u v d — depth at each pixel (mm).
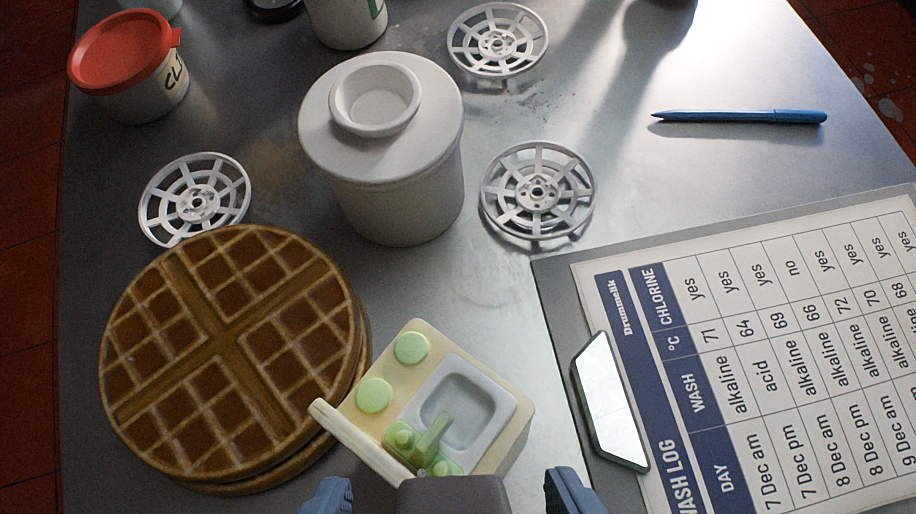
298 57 530
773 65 493
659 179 448
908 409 353
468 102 494
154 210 465
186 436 345
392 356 300
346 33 508
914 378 362
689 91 485
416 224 409
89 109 521
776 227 417
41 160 1621
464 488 131
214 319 380
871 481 336
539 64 508
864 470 340
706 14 524
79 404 396
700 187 443
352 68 367
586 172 443
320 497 187
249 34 548
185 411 351
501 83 501
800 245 410
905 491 332
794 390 365
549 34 523
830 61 492
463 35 530
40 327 1379
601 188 448
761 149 455
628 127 472
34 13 1937
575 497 182
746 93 480
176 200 460
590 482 355
